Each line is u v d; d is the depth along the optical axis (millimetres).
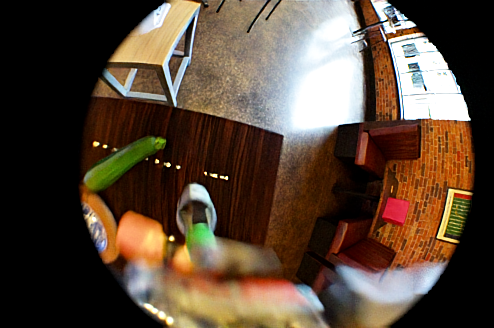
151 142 183
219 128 283
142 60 247
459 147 949
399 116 1943
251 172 338
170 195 237
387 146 1548
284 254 1505
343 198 2103
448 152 1130
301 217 1574
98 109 118
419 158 1578
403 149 1453
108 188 152
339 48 1780
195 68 790
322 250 1525
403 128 1071
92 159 123
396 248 1525
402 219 1093
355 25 2311
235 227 327
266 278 1397
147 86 619
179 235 249
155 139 192
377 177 1952
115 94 476
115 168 139
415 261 1166
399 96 1928
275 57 1149
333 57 1679
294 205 1484
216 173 291
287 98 1284
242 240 341
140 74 561
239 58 963
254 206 352
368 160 1486
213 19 739
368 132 1475
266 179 364
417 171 1580
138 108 178
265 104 1162
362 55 2378
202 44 766
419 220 1367
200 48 767
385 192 1181
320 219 1699
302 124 1424
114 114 147
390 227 1743
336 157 1829
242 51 963
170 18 243
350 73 1984
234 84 985
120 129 161
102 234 125
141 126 189
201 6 627
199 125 258
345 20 1983
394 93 2042
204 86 860
